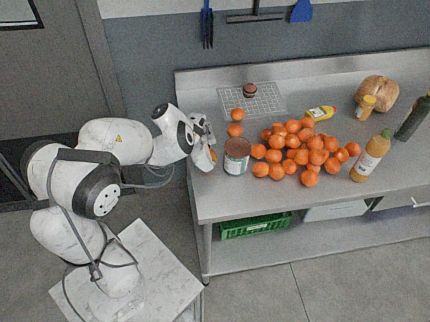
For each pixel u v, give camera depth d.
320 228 1.865
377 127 1.398
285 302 1.803
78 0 1.149
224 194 1.172
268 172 1.208
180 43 1.362
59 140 1.729
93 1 1.151
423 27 1.536
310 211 1.760
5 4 3.649
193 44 1.377
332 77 1.597
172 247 1.978
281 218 1.730
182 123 0.974
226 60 1.473
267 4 1.298
